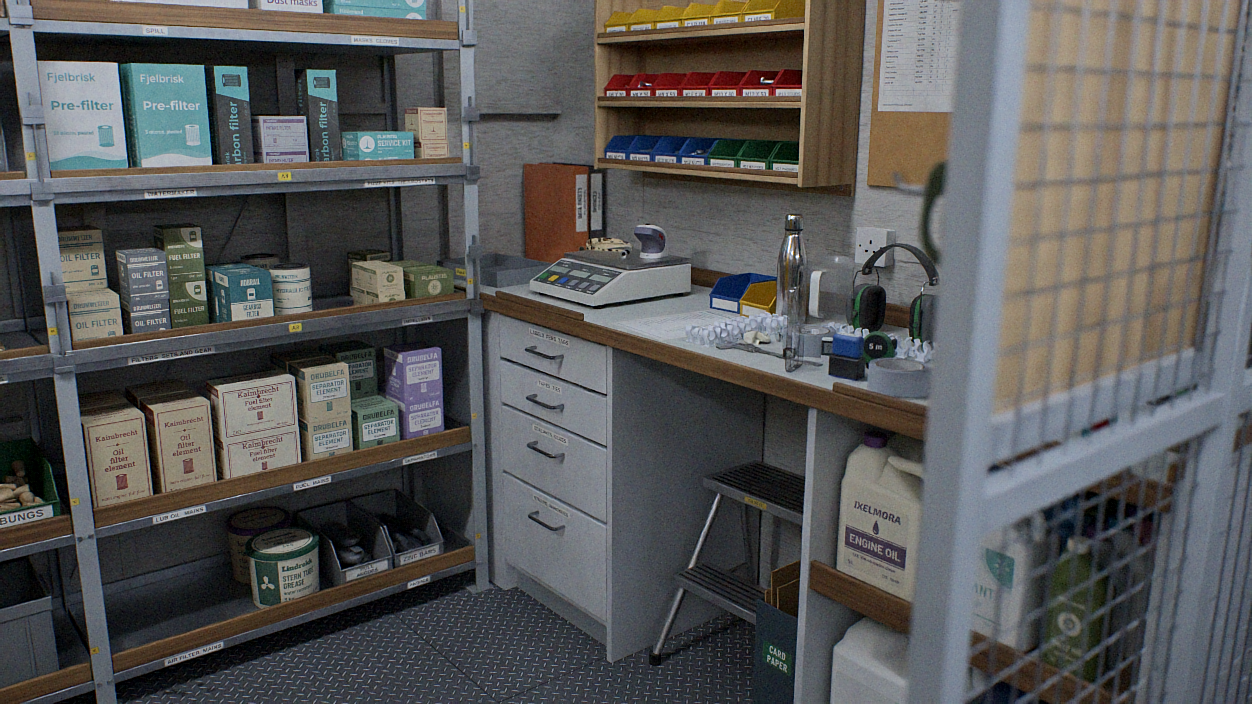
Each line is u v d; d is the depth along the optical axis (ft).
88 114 6.842
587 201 10.095
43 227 6.661
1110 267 3.272
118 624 8.226
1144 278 3.768
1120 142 3.451
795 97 7.390
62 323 6.840
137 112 7.010
